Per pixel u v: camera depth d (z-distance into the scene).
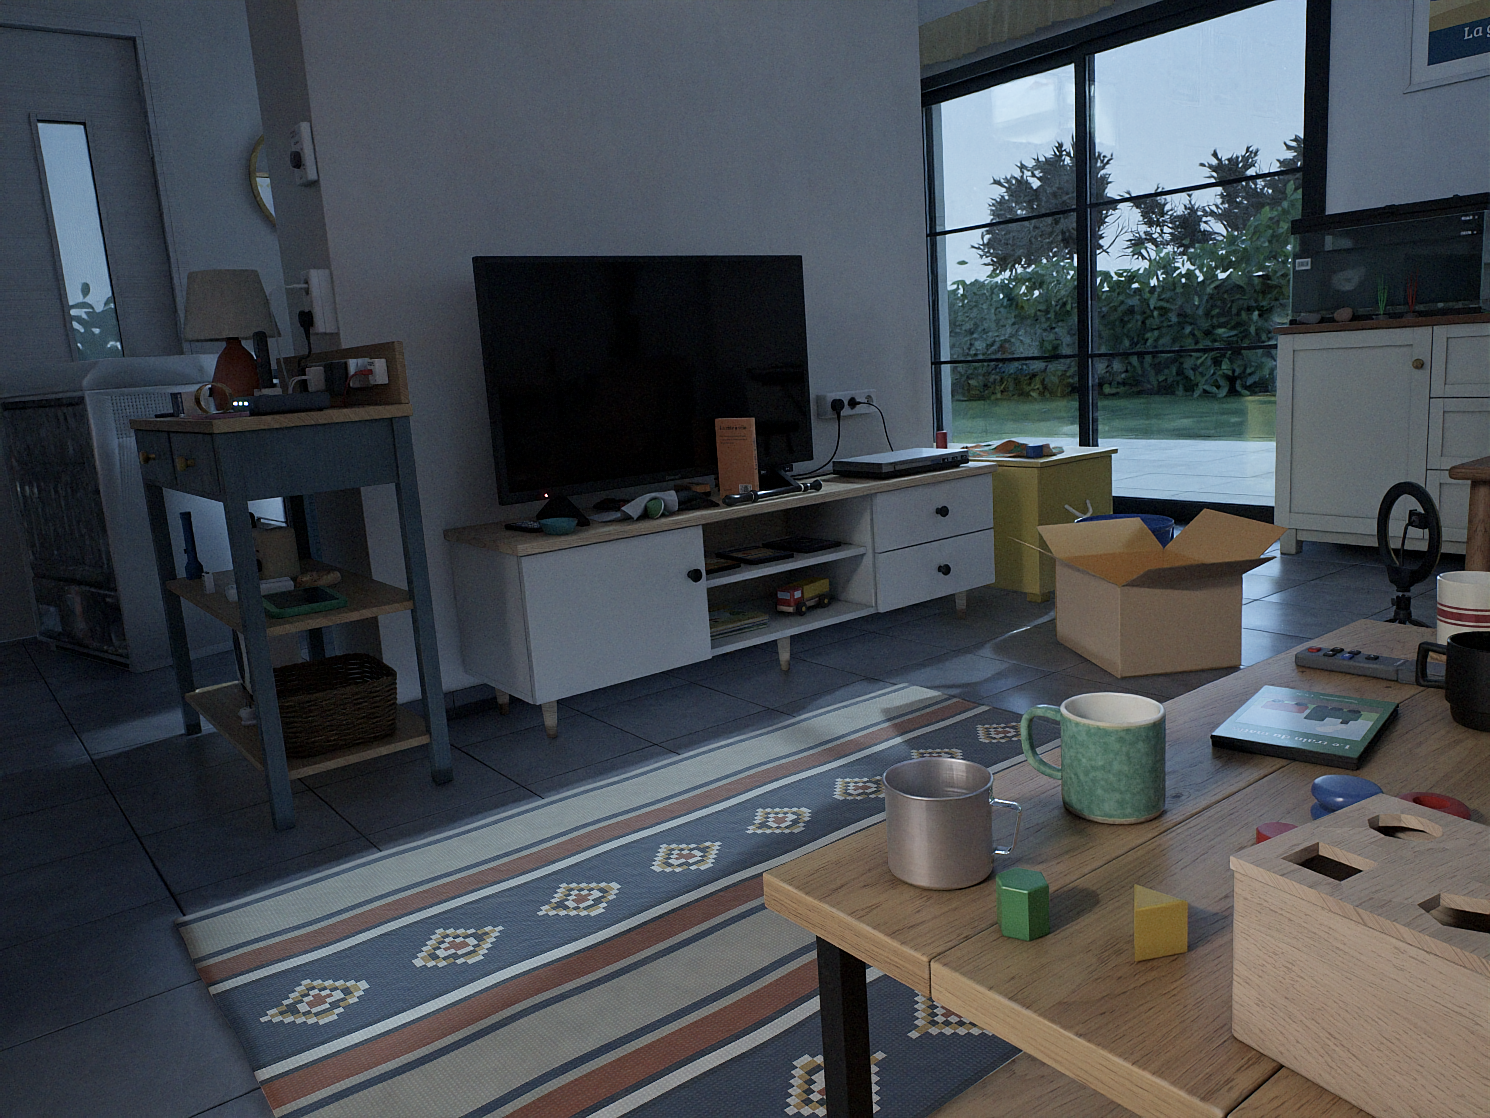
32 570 3.812
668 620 2.670
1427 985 0.560
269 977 1.612
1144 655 2.728
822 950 0.932
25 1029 1.534
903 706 2.624
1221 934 0.788
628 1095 1.301
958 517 3.265
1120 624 2.706
